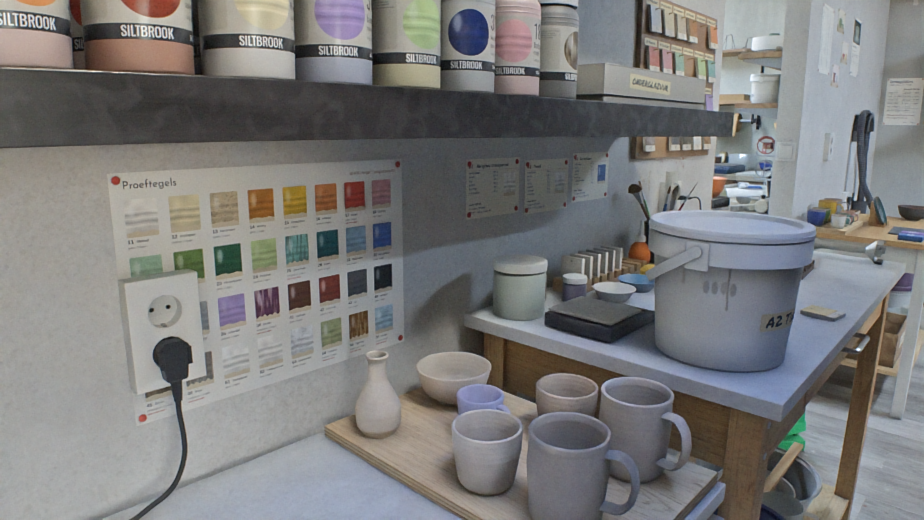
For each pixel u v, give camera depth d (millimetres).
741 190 3417
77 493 654
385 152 909
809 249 777
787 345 907
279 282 808
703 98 1209
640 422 694
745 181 3879
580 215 1328
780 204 2599
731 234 754
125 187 650
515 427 722
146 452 707
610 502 631
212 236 731
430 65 615
